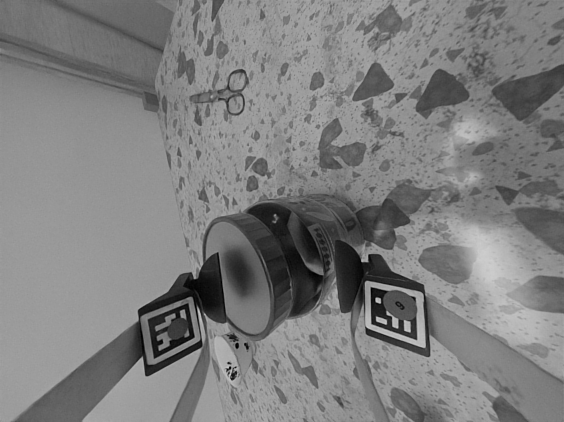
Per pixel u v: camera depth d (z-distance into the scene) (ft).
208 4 1.039
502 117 0.384
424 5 0.441
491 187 0.409
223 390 1.759
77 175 1.435
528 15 0.346
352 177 0.618
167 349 0.216
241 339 1.168
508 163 0.388
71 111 1.479
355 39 0.553
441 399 0.533
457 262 0.466
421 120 0.475
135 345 0.204
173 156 1.787
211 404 1.792
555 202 0.355
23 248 1.195
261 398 1.268
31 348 1.146
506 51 0.369
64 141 1.419
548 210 0.362
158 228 1.755
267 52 0.794
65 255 1.315
